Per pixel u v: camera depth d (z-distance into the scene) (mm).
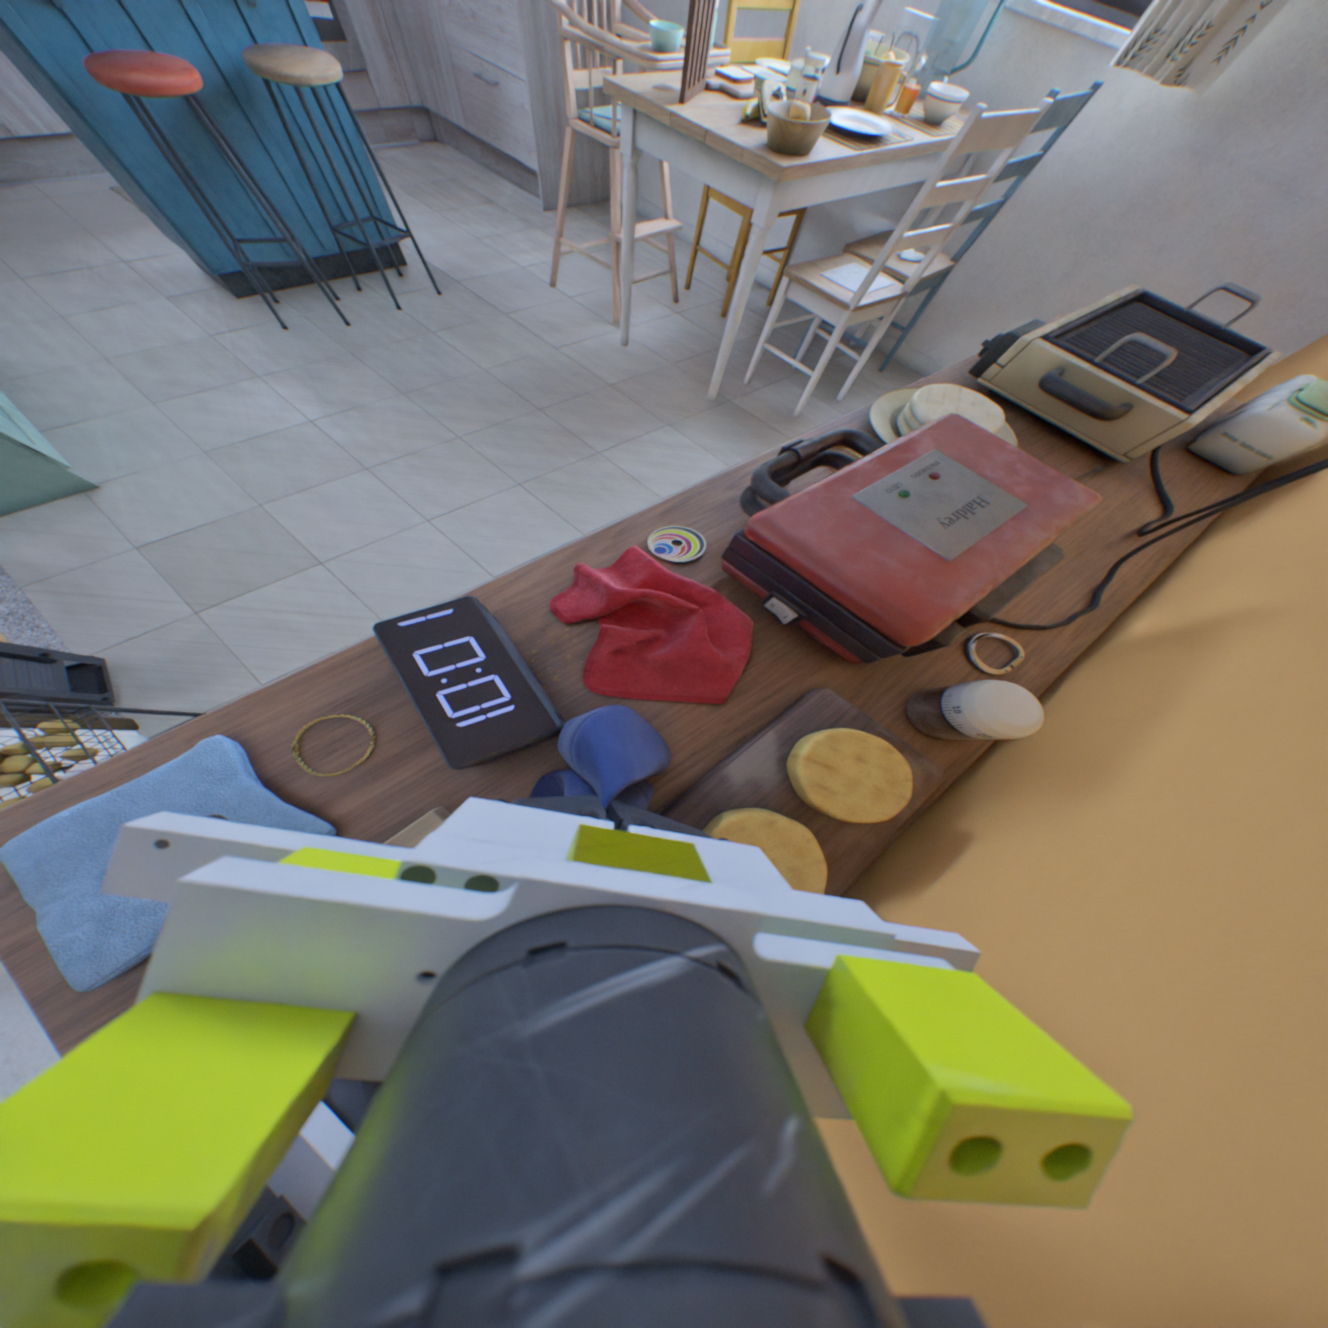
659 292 2012
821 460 336
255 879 51
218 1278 83
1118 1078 121
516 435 1531
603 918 52
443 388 1589
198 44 1171
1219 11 943
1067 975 151
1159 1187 100
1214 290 441
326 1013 51
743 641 289
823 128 979
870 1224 124
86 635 1081
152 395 1422
